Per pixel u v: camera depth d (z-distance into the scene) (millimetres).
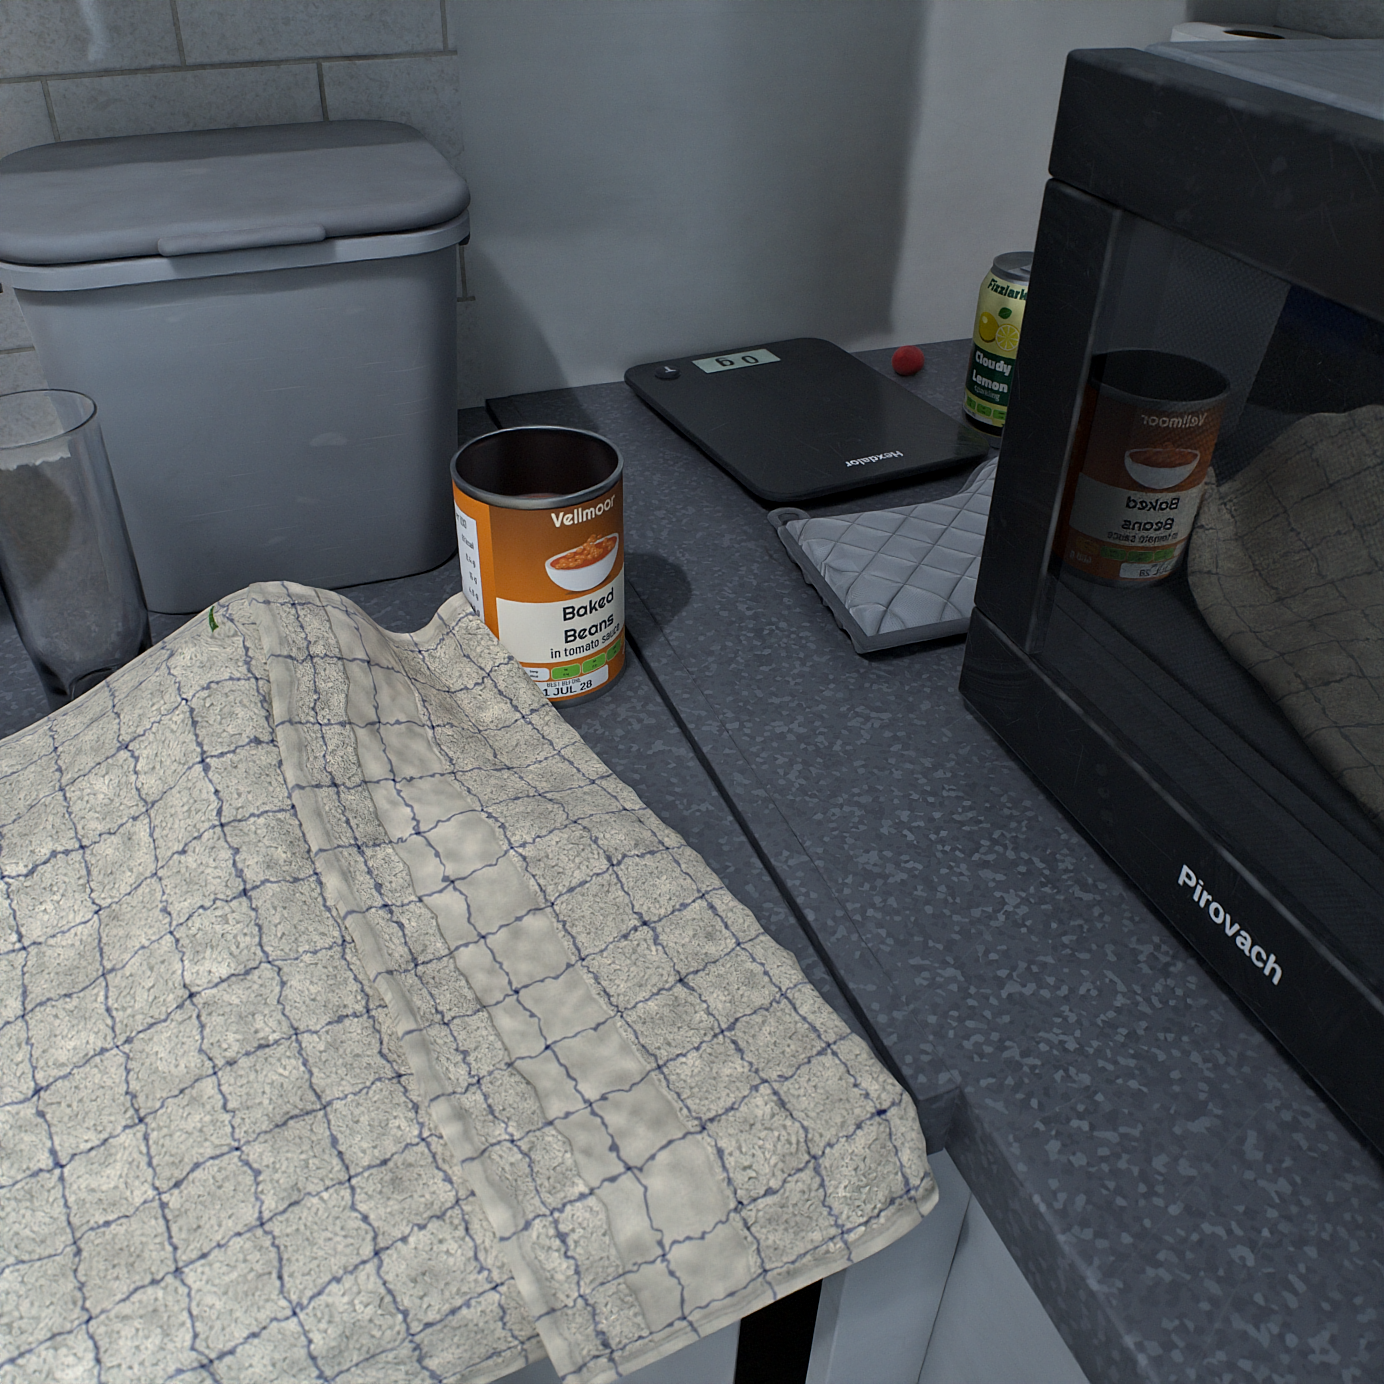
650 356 915
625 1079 416
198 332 565
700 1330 400
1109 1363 369
